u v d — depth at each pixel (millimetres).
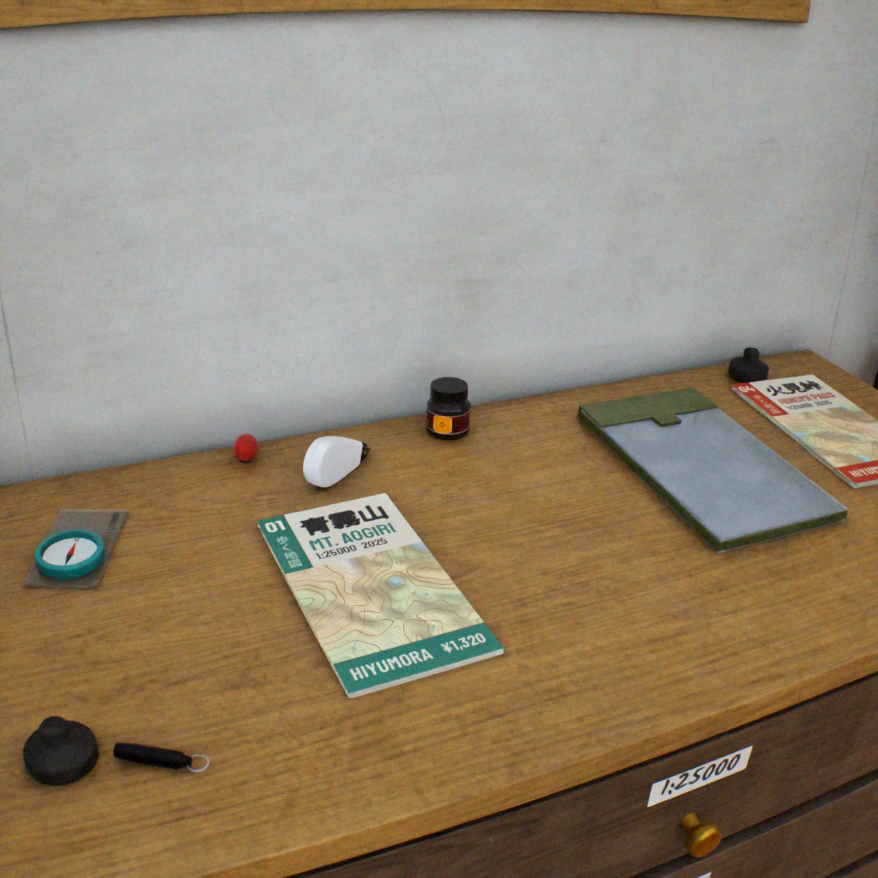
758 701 608
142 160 743
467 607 675
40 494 791
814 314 1123
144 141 737
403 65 793
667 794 631
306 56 757
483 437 905
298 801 523
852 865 858
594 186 921
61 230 742
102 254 764
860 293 1140
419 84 806
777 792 699
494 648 637
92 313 783
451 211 874
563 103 868
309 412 910
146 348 816
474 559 735
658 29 870
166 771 537
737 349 1097
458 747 565
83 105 705
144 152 741
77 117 707
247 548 737
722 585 712
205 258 802
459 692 607
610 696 606
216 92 742
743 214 1011
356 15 757
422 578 703
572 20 833
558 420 940
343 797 528
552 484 834
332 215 830
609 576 720
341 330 885
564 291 964
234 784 532
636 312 1012
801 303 1106
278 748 558
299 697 597
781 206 1027
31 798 511
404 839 526
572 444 898
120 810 509
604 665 632
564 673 625
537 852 601
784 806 716
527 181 890
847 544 763
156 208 765
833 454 885
